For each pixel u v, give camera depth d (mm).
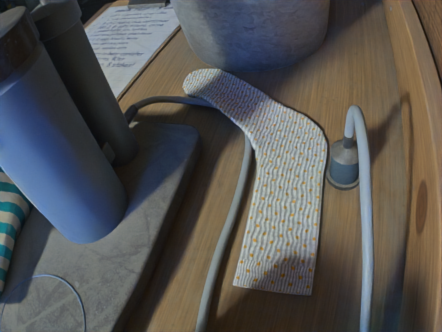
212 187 340
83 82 267
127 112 356
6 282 277
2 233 274
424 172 232
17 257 294
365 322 205
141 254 277
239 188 324
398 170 312
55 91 211
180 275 288
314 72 423
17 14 177
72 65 252
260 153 347
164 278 288
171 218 309
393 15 400
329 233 287
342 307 245
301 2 366
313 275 264
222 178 345
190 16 402
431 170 213
